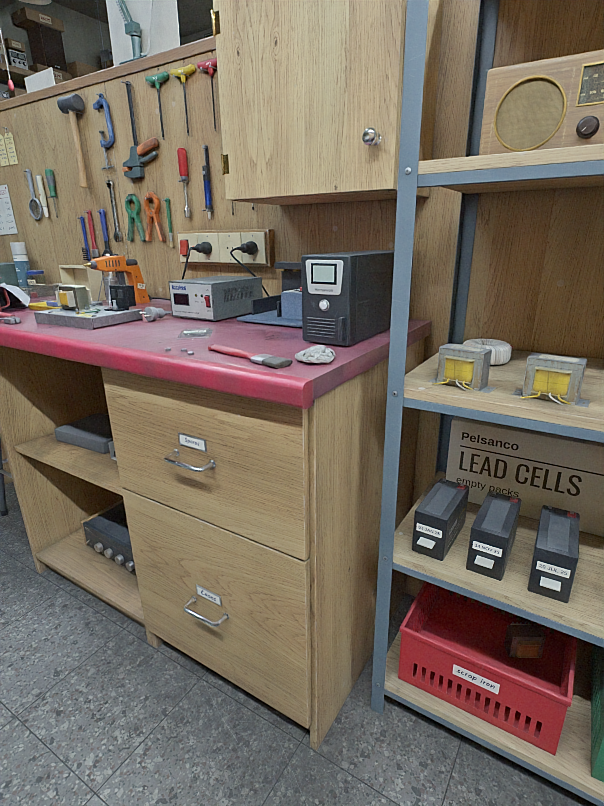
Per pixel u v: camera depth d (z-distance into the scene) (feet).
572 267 3.102
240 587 3.061
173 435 2.956
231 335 3.241
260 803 2.962
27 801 2.988
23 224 6.310
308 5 2.814
